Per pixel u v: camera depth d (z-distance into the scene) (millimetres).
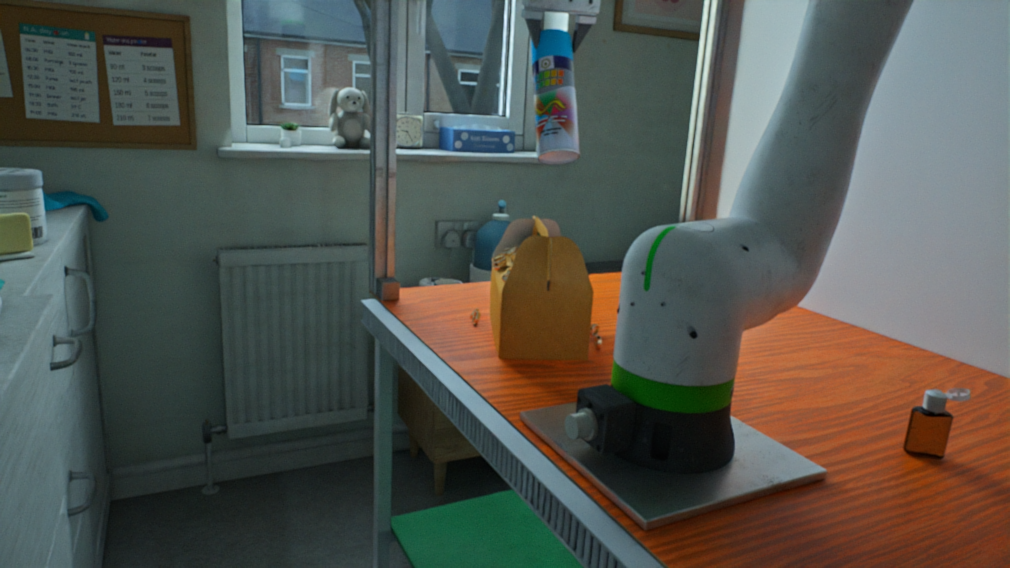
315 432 2135
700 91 1615
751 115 1526
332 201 1980
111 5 1636
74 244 1449
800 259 800
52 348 1130
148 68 1689
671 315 694
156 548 1719
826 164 766
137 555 1690
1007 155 1077
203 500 1930
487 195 2189
